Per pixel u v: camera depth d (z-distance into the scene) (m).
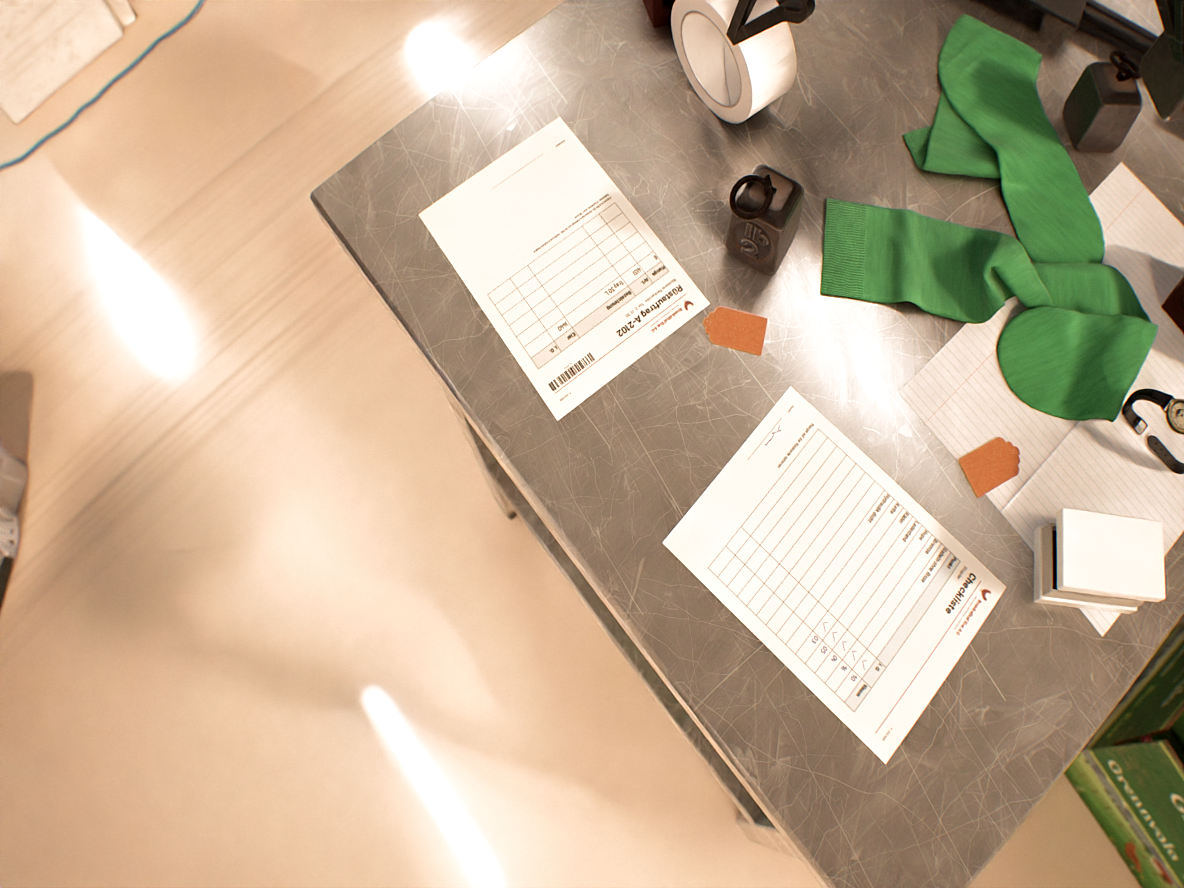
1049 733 0.566
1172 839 1.090
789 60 0.674
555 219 0.722
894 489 0.630
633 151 0.740
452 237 0.724
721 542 0.627
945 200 0.706
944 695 0.581
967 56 0.748
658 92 0.759
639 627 0.613
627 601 0.619
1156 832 1.123
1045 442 0.633
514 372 0.681
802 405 0.656
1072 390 0.642
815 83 0.752
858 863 0.551
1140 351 0.631
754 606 0.611
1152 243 0.681
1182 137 0.715
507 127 0.757
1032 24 0.764
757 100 0.684
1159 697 1.123
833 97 0.746
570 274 0.705
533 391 0.675
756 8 0.653
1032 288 0.656
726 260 0.700
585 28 0.789
